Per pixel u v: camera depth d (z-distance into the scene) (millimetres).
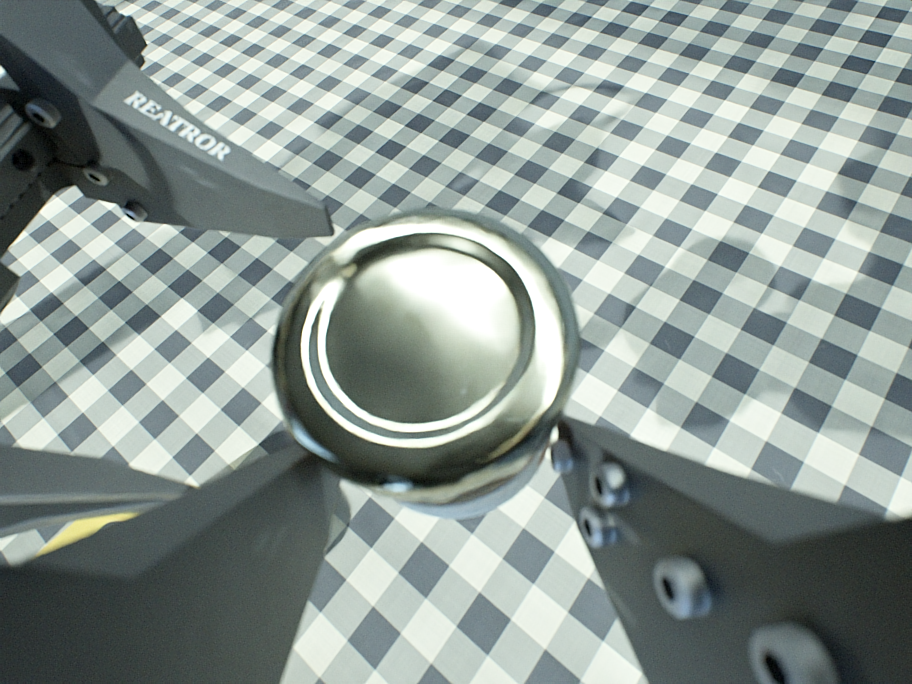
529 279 73
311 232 121
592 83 338
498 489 83
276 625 70
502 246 76
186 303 287
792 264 251
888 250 248
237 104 377
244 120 366
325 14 425
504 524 207
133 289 297
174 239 314
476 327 72
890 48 319
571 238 276
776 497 55
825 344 229
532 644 186
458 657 186
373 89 365
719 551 52
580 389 232
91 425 255
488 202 297
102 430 253
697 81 326
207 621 54
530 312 71
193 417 250
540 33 374
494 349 70
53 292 304
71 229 330
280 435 239
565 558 198
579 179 297
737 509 52
